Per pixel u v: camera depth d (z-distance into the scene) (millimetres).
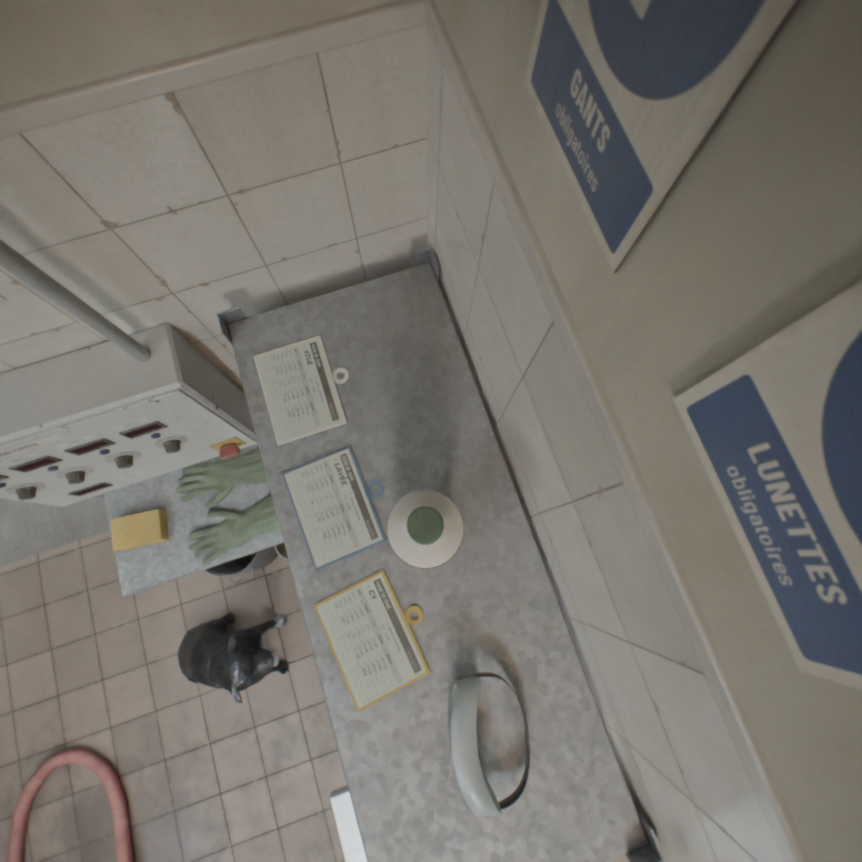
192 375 849
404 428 750
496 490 728
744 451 245
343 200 691
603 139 276
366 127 591
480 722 657
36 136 477
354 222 741
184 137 527
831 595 220
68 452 865
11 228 561
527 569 702
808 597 234
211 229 661
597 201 301
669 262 264
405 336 785
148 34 432
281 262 772
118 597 2266
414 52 523
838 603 218
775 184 190
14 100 446
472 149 488
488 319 624
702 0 189
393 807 634
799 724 280
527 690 666
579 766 645
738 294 225
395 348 780
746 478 250
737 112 197
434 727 656
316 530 712
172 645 2218
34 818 2063
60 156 503
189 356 865
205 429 982
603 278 334
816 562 222
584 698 663
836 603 219
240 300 829
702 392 262
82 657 2207
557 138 323
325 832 2049
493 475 733
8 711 2157
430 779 642
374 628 681
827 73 160
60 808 2072
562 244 376
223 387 1006
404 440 746
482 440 746
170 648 2215
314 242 753
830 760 264
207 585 2277
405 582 698
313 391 761
